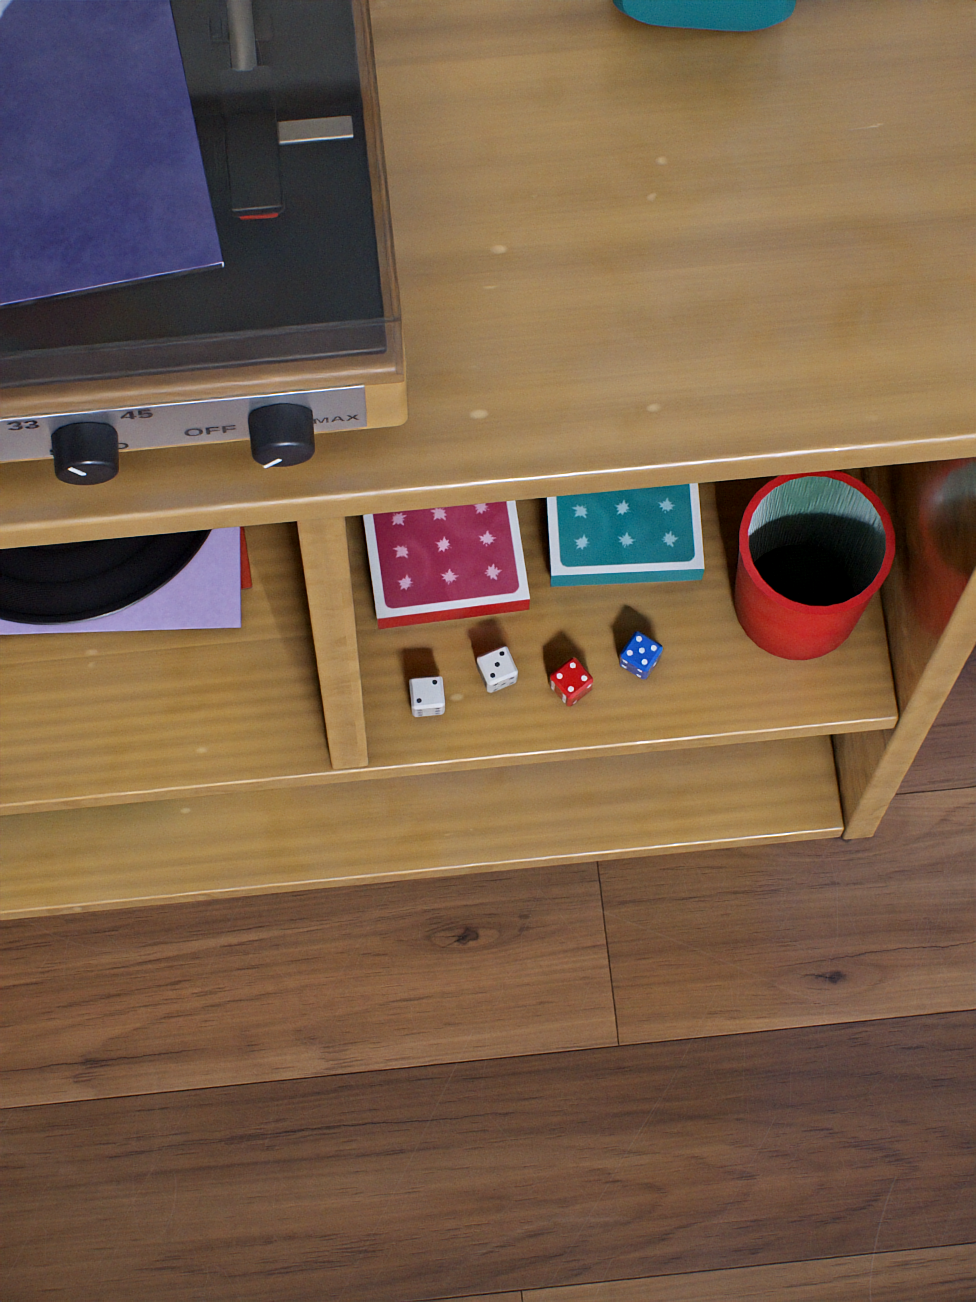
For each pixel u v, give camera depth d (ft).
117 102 3.328
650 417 3.695
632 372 3.713
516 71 3.831
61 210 3.290
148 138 3.316
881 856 5.898
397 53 3.837
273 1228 5.677
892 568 4.874
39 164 3.306
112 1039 5.779
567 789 5.643
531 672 4.954
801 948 5.843
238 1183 5.701
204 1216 5.682
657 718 4.933
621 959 5.833
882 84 3.831
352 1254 5.664
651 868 5.886
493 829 5.619
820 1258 5.672
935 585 4.528
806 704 4.943
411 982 5.816
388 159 3.794
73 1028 5.784
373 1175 5.708
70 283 3.265
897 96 3.826
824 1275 5.661
